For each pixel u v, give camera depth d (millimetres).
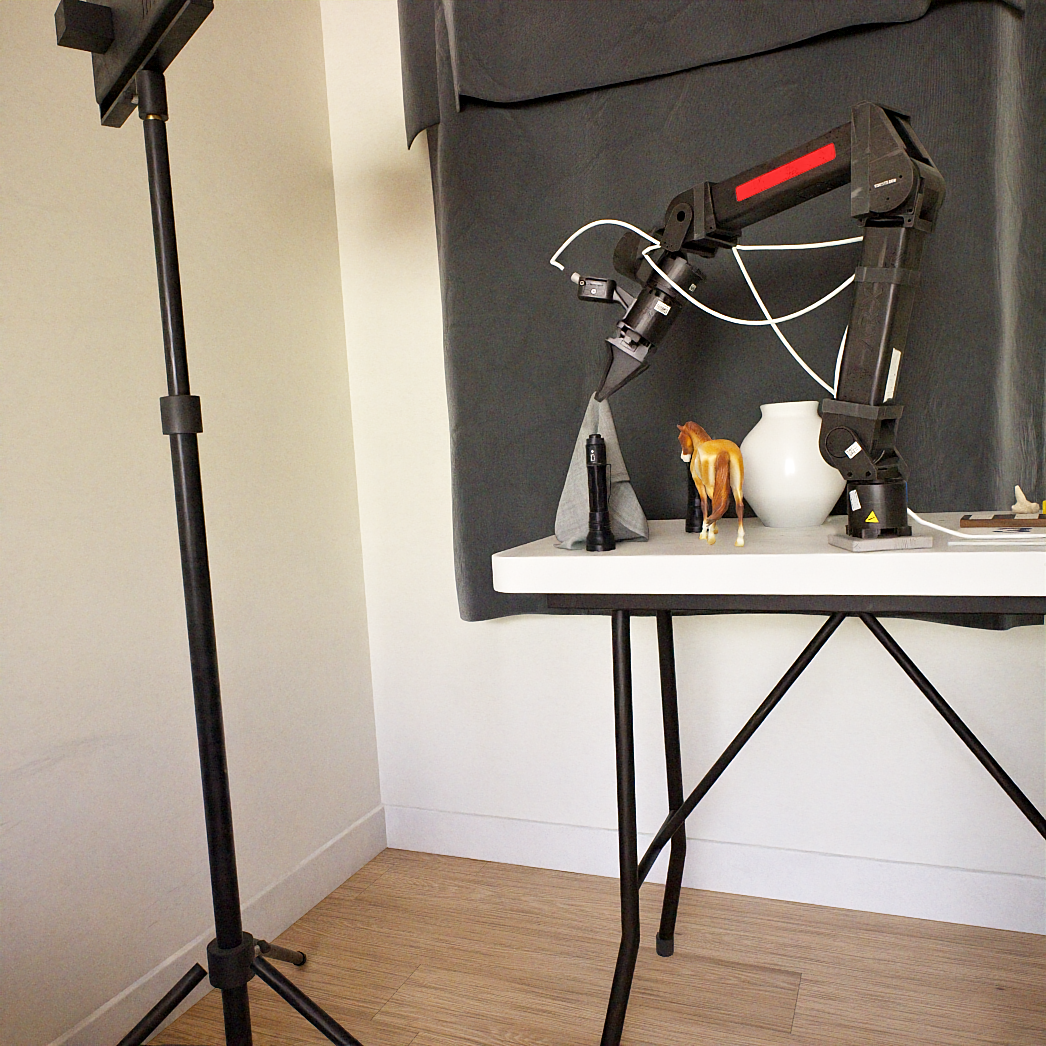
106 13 978
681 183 1511
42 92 1240
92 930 1284
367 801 1941
